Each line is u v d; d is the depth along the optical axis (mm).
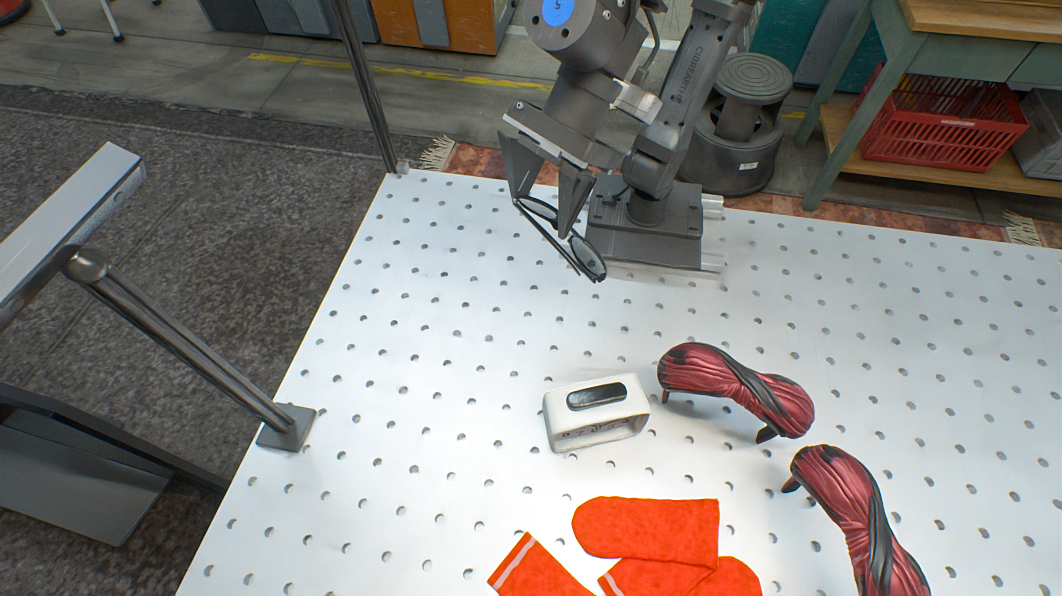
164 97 2480
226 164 2203
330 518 626
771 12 2202
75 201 360
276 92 2495
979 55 1446
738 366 584
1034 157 1769
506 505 633
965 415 693
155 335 458
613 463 668
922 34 1421
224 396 1603
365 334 772
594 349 754
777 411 556
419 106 2424
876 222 1985
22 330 1745
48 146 2279
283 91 2499
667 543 592
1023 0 1418
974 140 1726
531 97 2455
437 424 692
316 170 2177
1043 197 2057
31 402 822
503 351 753
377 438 682
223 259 1910
